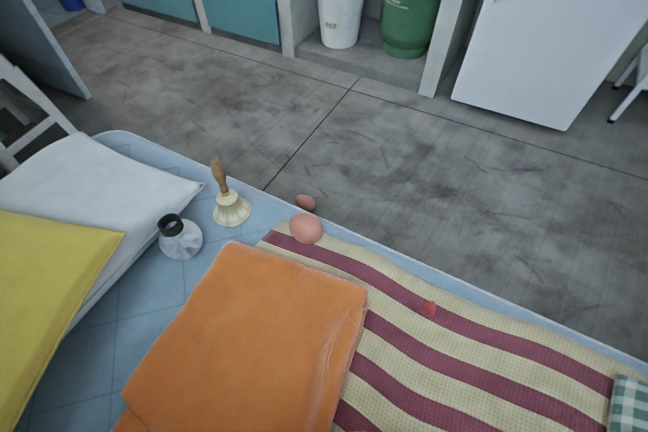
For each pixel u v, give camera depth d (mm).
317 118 1638
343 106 1686
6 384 414
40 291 462
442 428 495
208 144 1555
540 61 1325
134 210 628
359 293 565
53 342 466
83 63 1998
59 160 687
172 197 670
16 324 437
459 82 1543
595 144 1477
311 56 1900
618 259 1155
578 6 1154
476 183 1370
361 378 539
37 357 445
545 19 1224
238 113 1680
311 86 1792
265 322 578
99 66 1973
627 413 475
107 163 697
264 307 592
